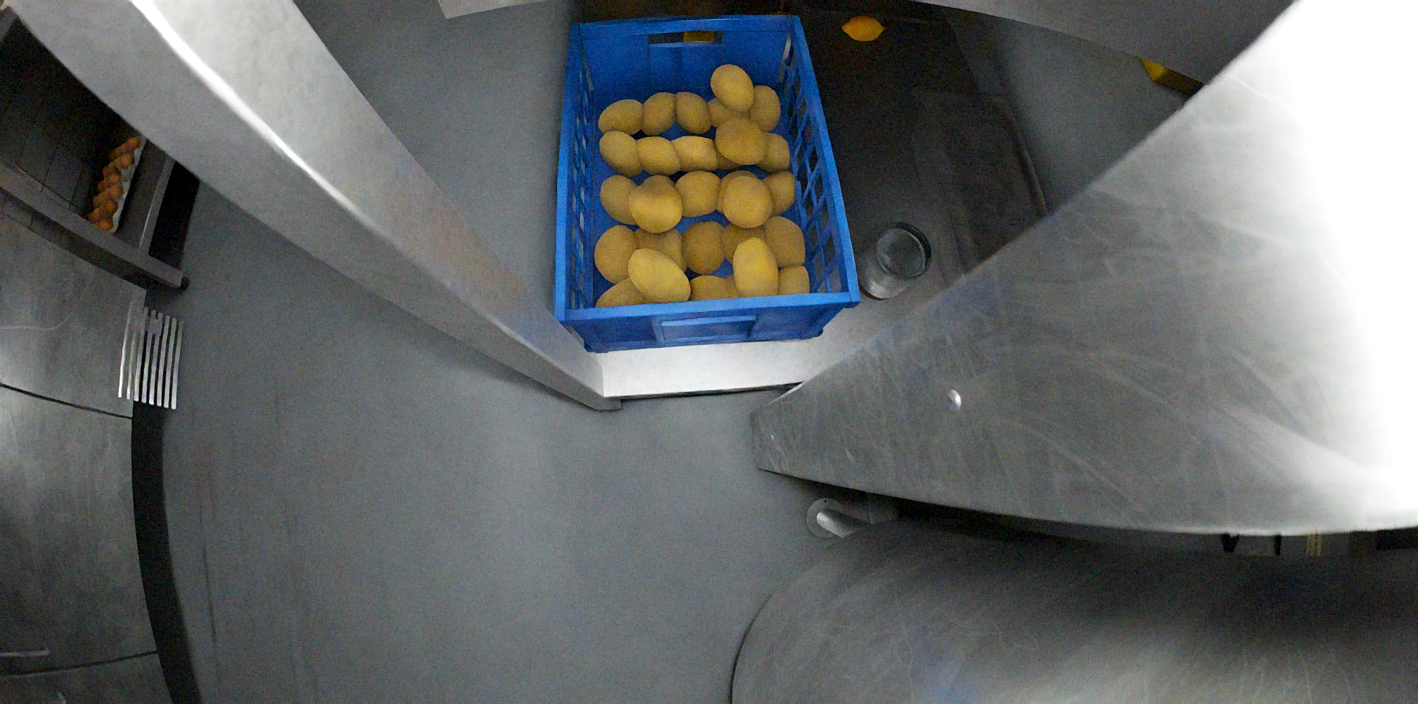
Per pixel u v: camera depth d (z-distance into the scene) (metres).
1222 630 0.089
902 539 0.402
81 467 0.399
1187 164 0.071
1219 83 0.057
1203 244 0.070
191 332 0.795
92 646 0.254
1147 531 0.782
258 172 0.098
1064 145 1.018
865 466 0.292
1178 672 0.089
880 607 0.295
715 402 0.827
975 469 0.169
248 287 0.833
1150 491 0.085
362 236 0.145
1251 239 0.057
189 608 0.617
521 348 0.326
